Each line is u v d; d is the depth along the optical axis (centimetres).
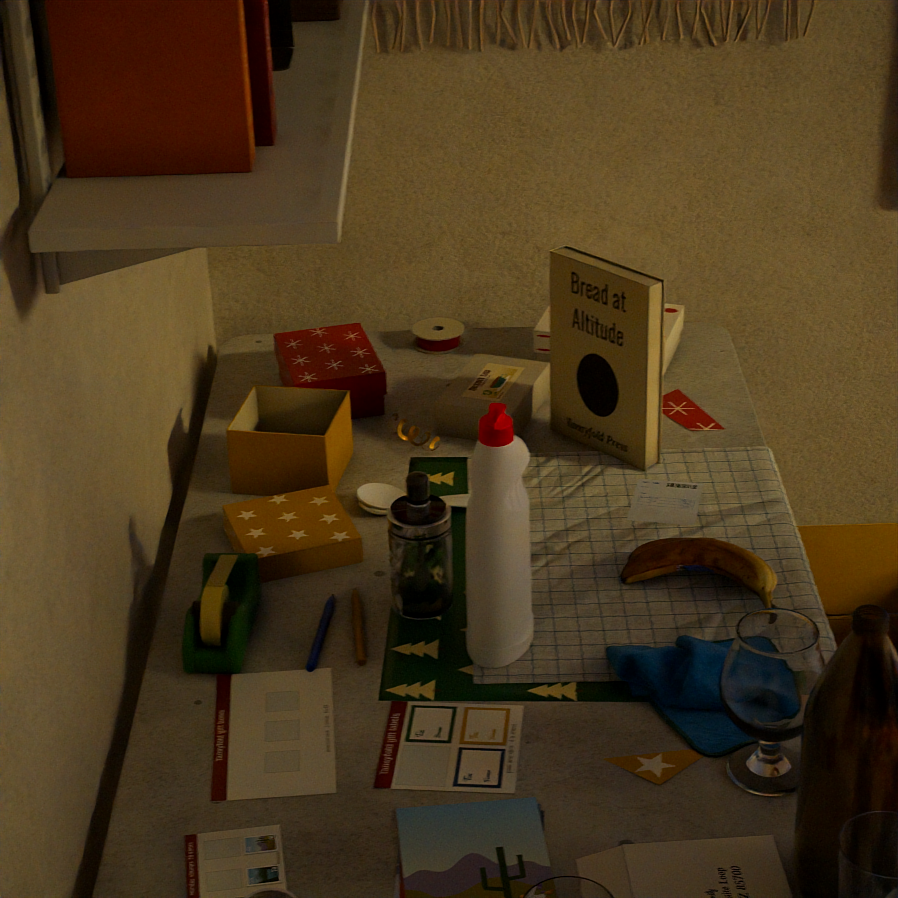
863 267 261.0
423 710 181.1
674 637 190.9
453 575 202.9
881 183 255.1
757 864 159.7
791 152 253.0
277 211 142.7
